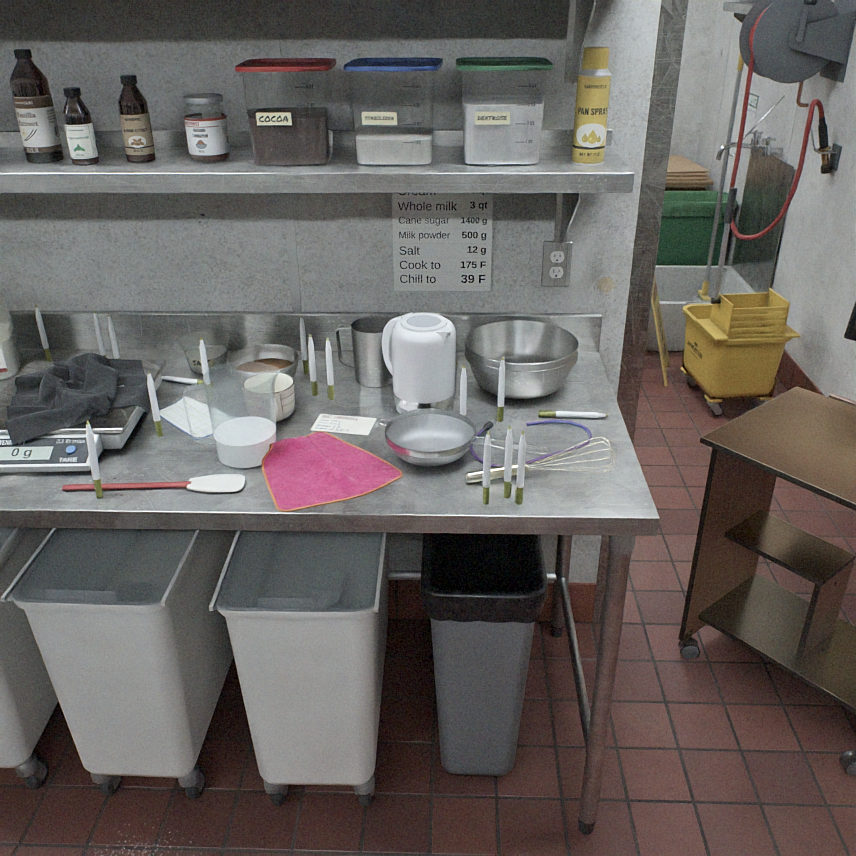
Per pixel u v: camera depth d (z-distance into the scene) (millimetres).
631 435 2302
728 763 2147
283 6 1835
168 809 2043
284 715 1813
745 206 4616
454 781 2106
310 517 1532
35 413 1701
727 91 4991
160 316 2150
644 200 2003
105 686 1805
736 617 2421
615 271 2088
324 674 1748
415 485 1608
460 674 1918
